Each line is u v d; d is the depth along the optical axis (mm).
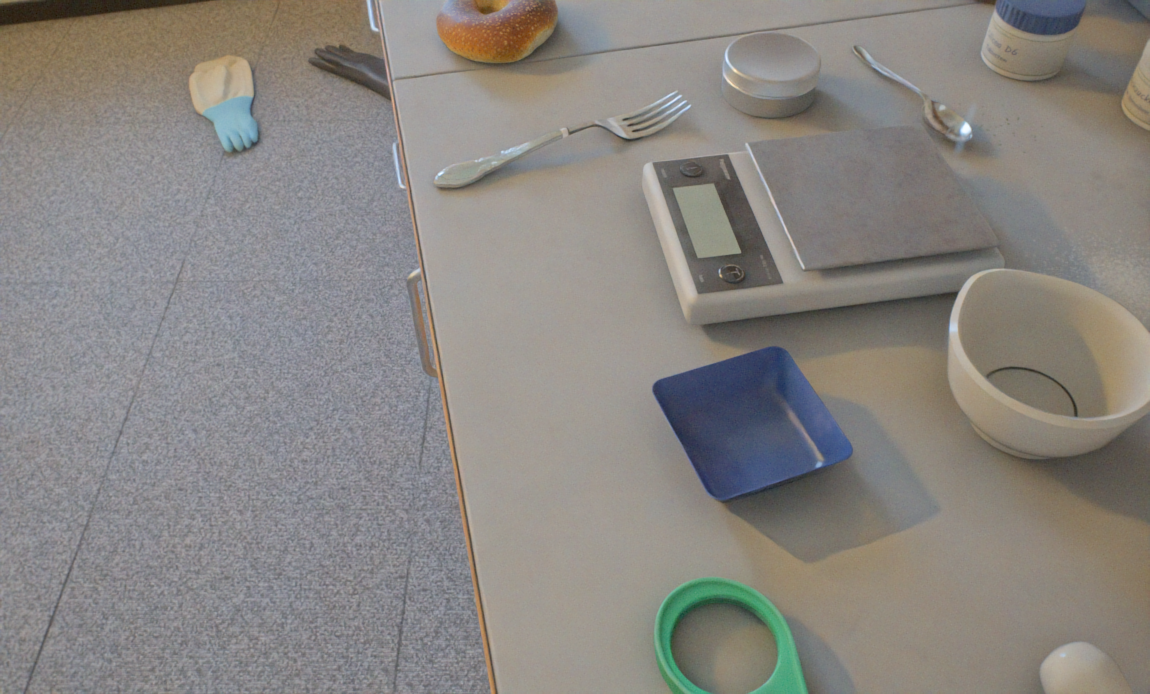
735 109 737
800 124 724
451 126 729
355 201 2059
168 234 2000
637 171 691
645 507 511
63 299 1883
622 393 561
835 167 632
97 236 1999
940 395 557
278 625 1439
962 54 781
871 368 571
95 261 1951
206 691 1375
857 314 599
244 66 2371
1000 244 637
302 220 2022
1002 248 635
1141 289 609
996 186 675
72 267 1941
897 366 571
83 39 2486
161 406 1709
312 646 1417
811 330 591
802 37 801
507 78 768
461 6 787
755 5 834
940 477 521
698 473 507
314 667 1396
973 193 671
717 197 628
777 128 721
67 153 2180
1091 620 467
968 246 582
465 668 1392
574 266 630
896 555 491
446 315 603
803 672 452
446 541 1526
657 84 760
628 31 810
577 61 782
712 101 745
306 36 2480
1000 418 492
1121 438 536
